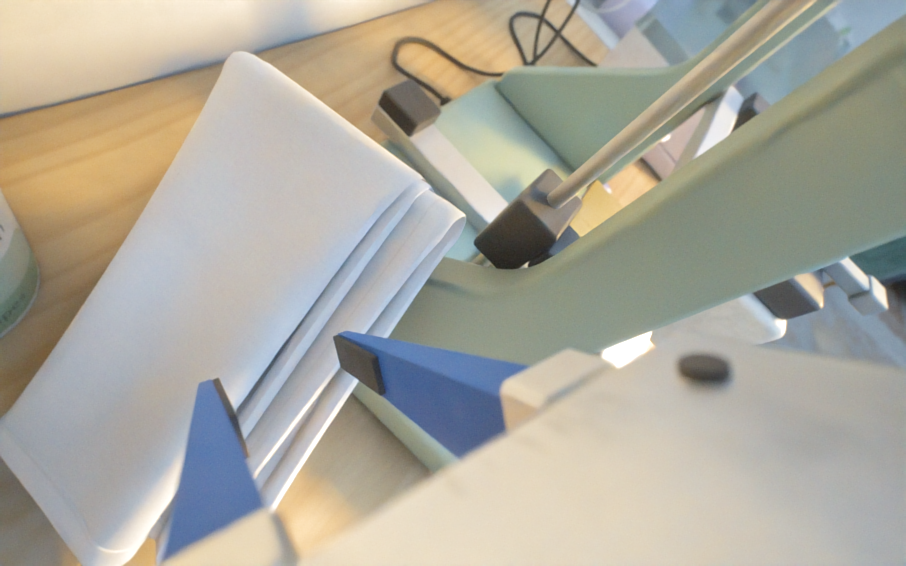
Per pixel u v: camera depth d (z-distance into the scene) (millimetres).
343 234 183
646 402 53
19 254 244
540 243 197
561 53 784
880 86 94
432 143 406
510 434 52
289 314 190
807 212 113
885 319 3633
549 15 823
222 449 81
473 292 199
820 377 53
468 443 92
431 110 397
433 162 396
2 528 235
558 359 79
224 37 406
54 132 324
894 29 98
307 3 454
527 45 734
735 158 114
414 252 182
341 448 326
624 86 454
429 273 199
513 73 507
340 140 190
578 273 160
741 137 118
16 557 233
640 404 53
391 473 337
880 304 216
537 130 529
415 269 198
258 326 190
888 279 3818
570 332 178
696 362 57
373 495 324
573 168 533
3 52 288
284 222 194
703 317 233
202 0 361
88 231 307
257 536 50
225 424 93
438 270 215
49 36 299
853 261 3005
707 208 124
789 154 108
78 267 295
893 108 95
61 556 240
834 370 54
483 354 219
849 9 2218
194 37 382
